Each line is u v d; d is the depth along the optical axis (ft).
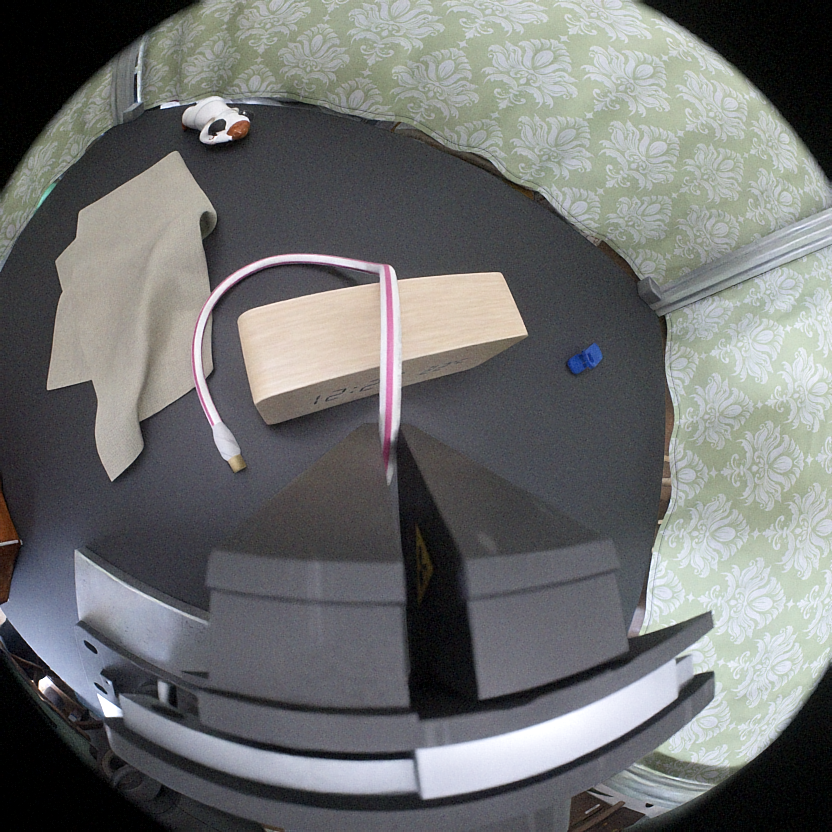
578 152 0.796
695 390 1.048
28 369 0.341
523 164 0.916
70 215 0.375
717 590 0.652
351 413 0.672
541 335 0.897
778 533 0.485
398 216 0.790
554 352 0.906
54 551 0.333
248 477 0.579
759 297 0.704
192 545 0.512
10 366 0.290
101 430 0.417
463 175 0.919
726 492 0.816
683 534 0.898
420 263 0.788
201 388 0.535
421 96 0.746
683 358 1.096
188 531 0.514
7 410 0.283
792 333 0.513
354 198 0.751
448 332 0.510
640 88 0.364
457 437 0.750
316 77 0.618
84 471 0.424
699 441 0.967
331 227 0.715
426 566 0.198
